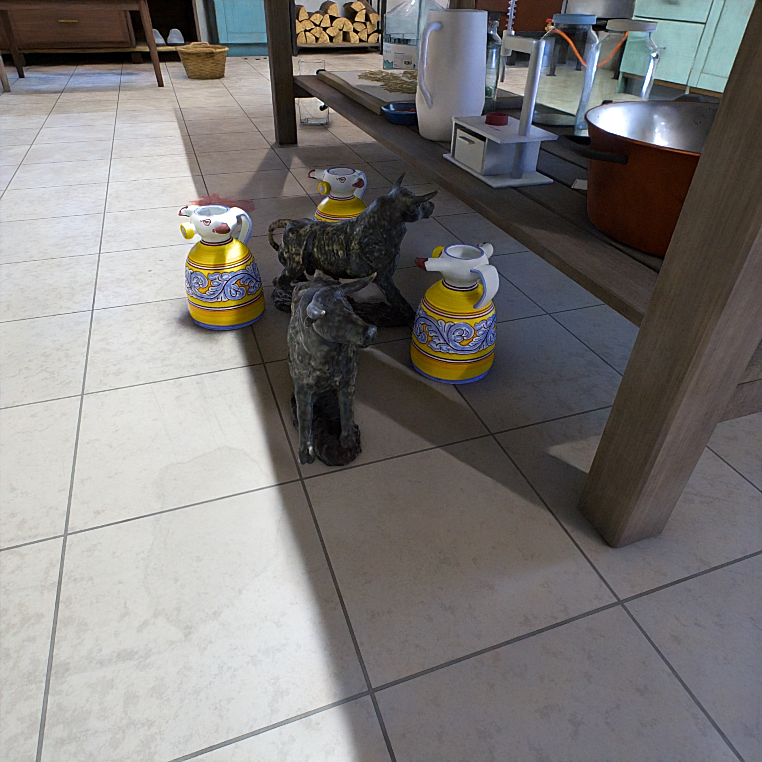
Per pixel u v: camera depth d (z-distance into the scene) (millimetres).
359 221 834
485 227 1293
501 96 1429
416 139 1137
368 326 539
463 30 1004
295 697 448
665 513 558
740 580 543
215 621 499
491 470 658
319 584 531
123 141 1870
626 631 498
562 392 784
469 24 1001
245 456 669
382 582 534
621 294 595
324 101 1513
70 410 732
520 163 891
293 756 414
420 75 1023
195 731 426
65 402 745
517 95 1454
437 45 1027
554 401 767
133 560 548
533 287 1048
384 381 797
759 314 417
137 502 608
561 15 1154
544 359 851
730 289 391
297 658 473
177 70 3202
